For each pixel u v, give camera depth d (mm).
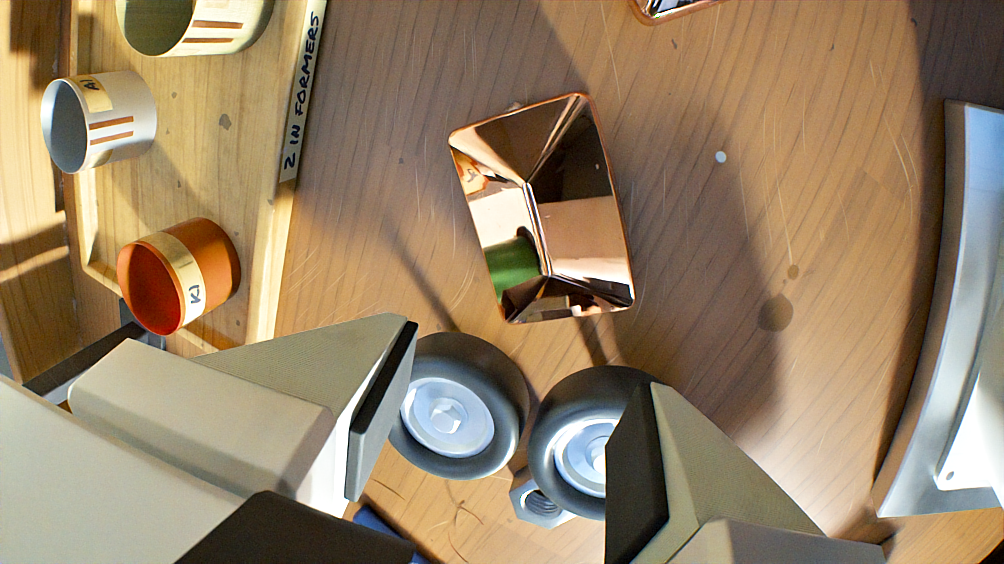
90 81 206
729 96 113
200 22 152
